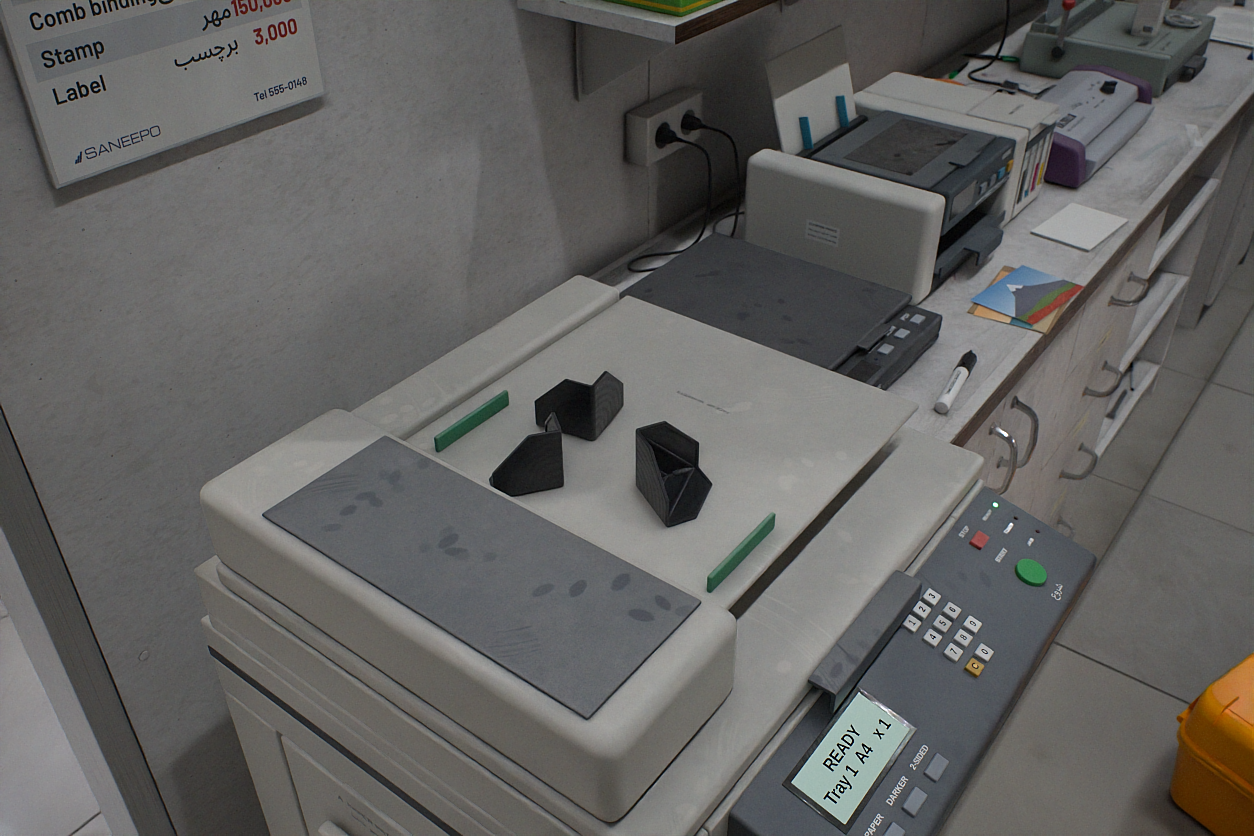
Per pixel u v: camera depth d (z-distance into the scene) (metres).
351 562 0.867
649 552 0.928
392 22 1.221
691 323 1.233
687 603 0.828
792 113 1.678
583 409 1.035
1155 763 2.024
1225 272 3.229
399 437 1.054
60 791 1.990
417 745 0.912
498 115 1.410
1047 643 1.021
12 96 0.927
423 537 0.890
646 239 1.792
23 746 2.071
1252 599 2.360
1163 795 1.968
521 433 1.067
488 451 1.044
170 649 1.281
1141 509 2.602
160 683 1.287
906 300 1.501
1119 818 1.931
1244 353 3.157
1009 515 1.125
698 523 0.958
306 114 1.172
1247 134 2.934
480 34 1.335
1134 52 2.280
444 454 1.040
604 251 1.708
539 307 1.238
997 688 0.964
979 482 1.145
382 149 1.274
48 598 1.123
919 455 1.132
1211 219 3.089
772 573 0.992
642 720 0.752
